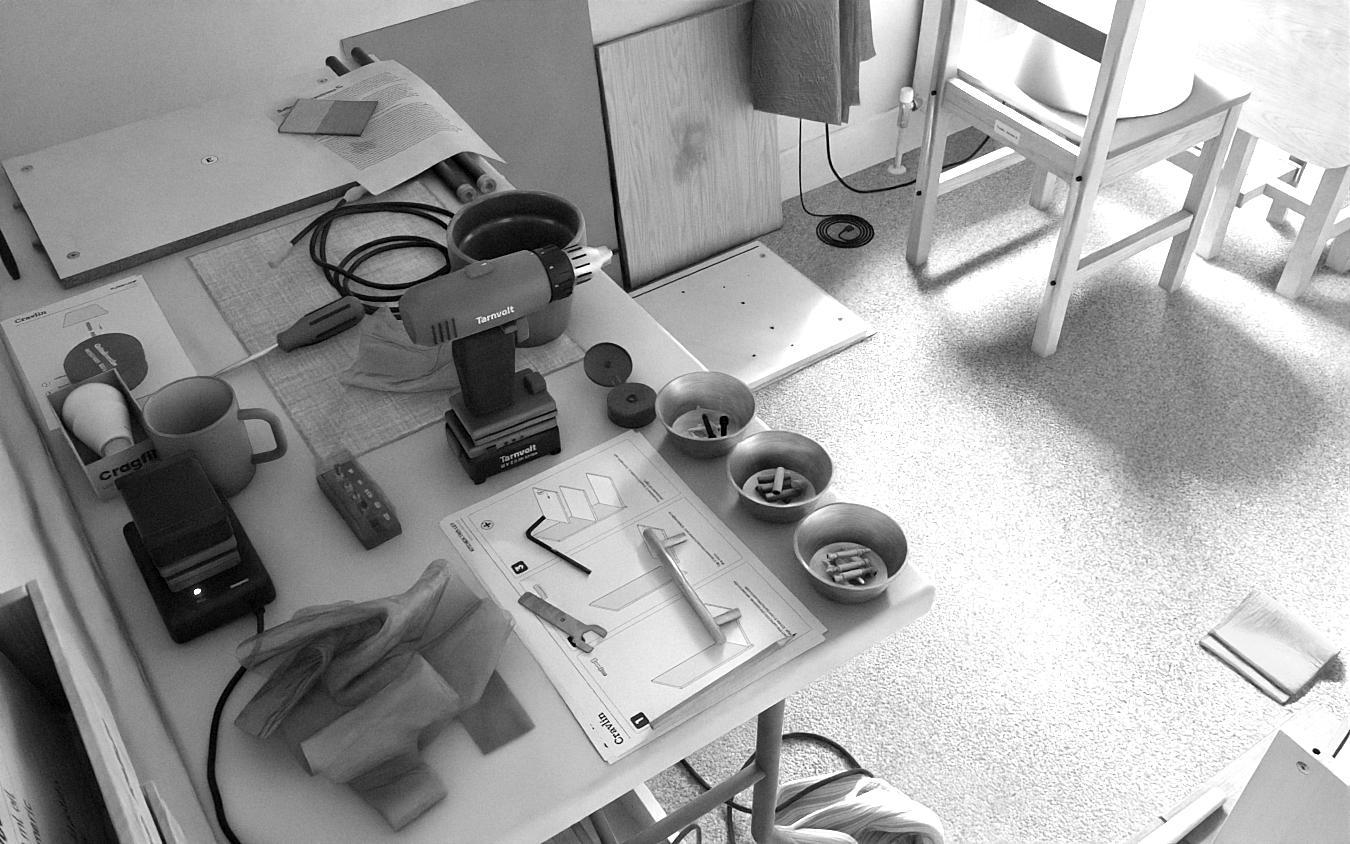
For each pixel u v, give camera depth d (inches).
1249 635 74.21
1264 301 98.37
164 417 45.27
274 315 53.56
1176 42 82.78
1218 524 81.35
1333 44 84.49
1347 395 90.24
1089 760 68.83
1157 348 94.38
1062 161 84.46
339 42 78.44
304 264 56.25
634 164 95.11
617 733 38.16
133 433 48.28
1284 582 77.75
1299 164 101.86
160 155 62.18
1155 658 73.72
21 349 52.12
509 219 52.22
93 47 70.33
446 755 37.76
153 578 41.21
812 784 63.31
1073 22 79.03
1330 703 71.28
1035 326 96.51
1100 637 74.89
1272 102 90.05
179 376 50.71
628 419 47.80
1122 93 79.10
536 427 45.83
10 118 70.04
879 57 106.86
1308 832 50.47
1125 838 65.43
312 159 61.69
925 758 69.07
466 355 42.89
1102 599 76.99
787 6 88.54
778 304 97.74
